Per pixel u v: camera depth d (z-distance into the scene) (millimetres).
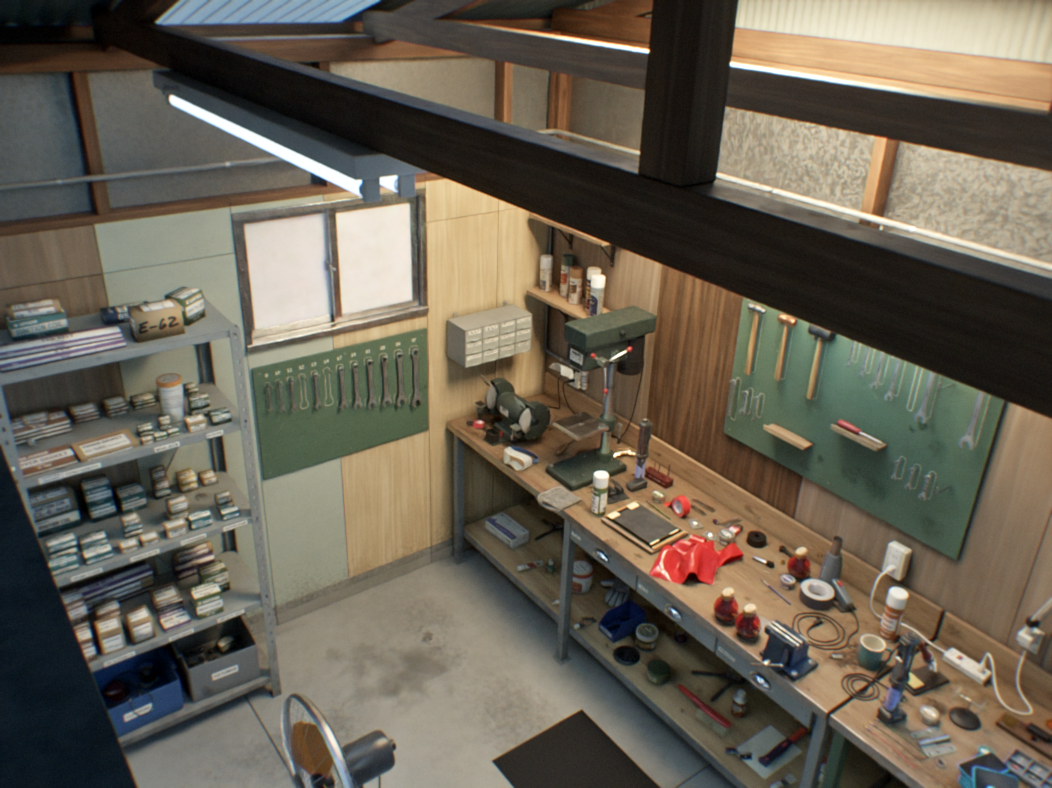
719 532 3759
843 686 3030
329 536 4467
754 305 3567
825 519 3588
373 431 4374
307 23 3696
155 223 3401
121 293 3420
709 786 3707
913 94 1873
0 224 3126
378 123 1599
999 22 2707
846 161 3230
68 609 3443
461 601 4696
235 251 3630
